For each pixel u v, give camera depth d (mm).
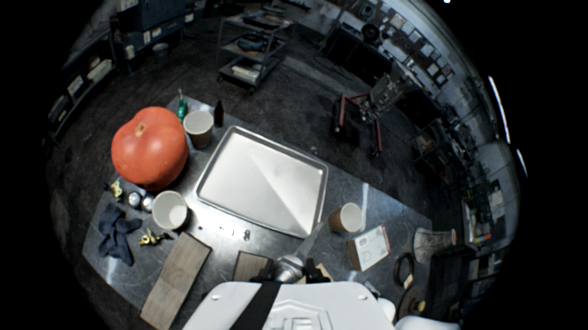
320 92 2504
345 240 580
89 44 489
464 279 1926
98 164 927
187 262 318
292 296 72
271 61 2206
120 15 801
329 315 52
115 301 469
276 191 584
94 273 475
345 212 585
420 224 779
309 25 3555
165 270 290
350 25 3168
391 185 2108
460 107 3207
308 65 2864
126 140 285
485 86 1942
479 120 2914
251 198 543
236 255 443
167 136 340
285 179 617
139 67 1592
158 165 321
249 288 80
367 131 2470
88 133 945
